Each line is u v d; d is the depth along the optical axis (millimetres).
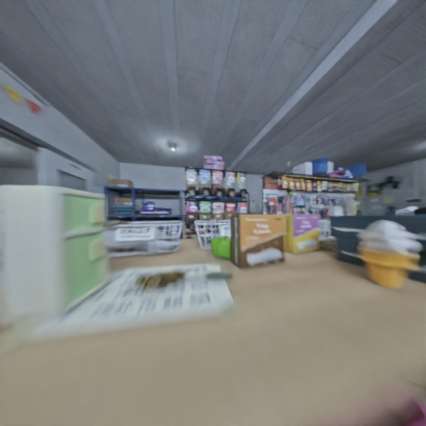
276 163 3982
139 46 1226
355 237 330
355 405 89
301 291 218
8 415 84
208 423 80
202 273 286
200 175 2309
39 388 97
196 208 2289
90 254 209
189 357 117
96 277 220
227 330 144
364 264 316
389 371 105
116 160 3638
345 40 1163
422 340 131
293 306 182
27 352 123
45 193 160
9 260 158
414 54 1303
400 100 1827
